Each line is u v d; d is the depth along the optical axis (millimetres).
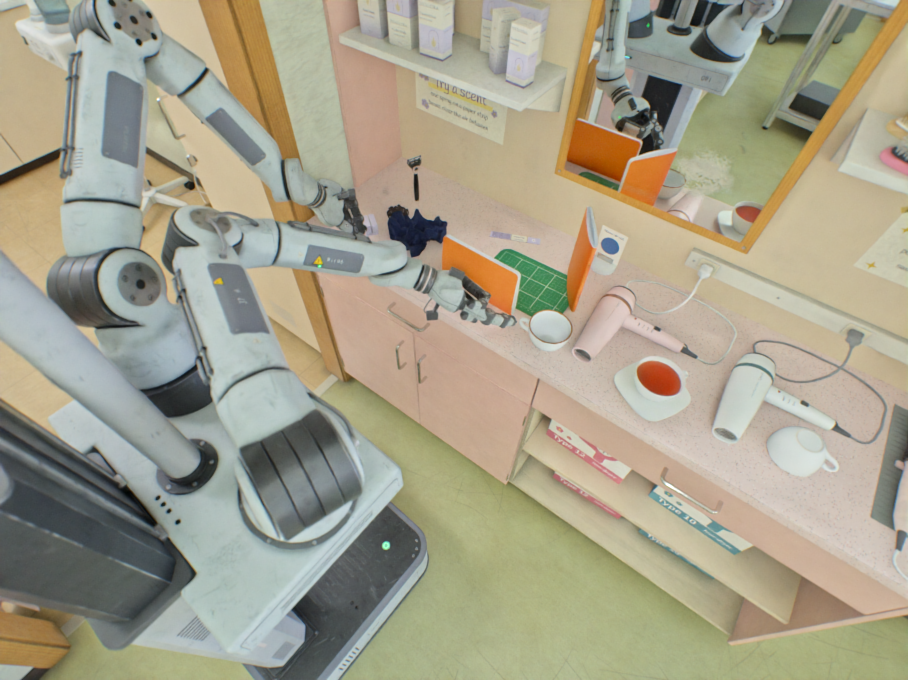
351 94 1269
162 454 658
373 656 1466
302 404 575
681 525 1333
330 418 560
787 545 972
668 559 1552
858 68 766
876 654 1489
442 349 1332
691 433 997
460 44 1122
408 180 1497
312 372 2071
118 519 590
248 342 600
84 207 680
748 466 956
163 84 814
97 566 526
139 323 724
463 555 1641
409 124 1460
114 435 779
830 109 820
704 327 1165
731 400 980
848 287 998
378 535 1427
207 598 642
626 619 1535
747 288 1115
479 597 1566
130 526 611
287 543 669
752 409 967
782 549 990
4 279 406
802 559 971
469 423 1548
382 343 1558
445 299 984
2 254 407
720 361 1103
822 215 942
